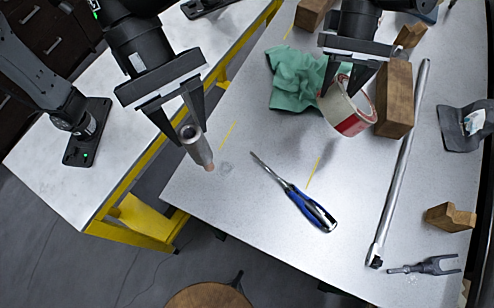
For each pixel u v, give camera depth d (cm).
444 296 49.8
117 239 71.4
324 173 59.5
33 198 142.7
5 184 145.5
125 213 118.7
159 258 132.4
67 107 49.9
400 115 57.2
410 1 30.4
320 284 127.4
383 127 59.6
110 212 111.3
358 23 36.3
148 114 27.7
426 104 66.9
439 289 50.3
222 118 64.6
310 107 66.0
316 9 69.4
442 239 54.1
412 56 73.0
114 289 126.4
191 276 129.4
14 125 144.8
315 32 75.5
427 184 58.7
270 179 58.9
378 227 55.1
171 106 66.0
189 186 58.2
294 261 52.6
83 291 125.5
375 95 67.6
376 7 35.0
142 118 64.7
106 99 65.6
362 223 55.5
